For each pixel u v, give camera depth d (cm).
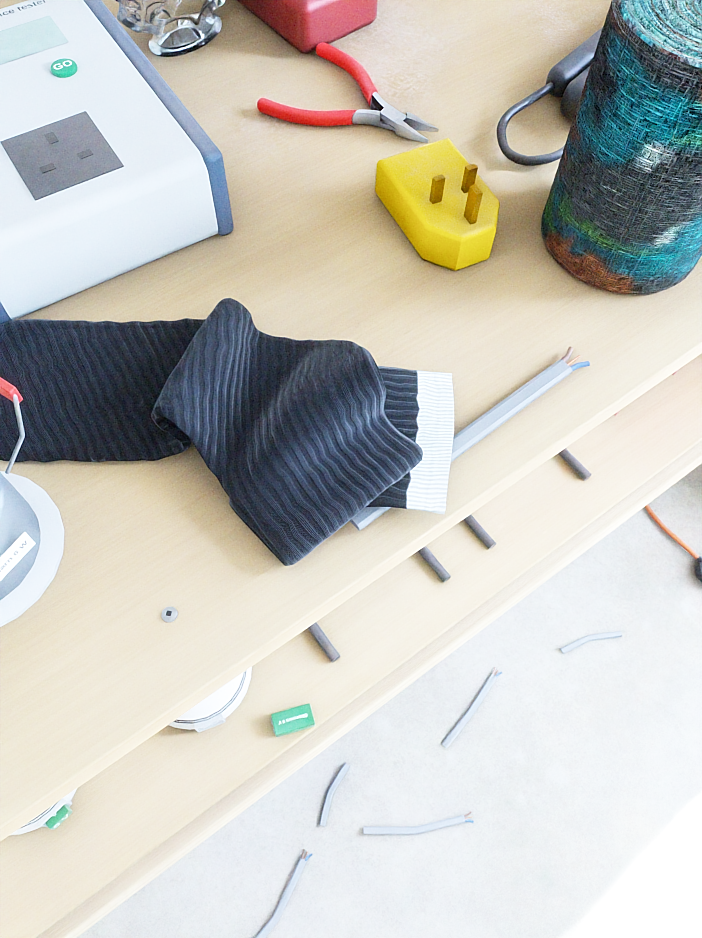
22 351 42.5
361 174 50.4
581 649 121.3
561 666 120.0
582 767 112.9
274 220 48.3
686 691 118.5
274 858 106.5
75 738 33.3
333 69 55.6
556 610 124.3
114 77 45.4
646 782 112.1
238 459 38.3
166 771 87.7
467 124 53.0
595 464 108.0
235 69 55.4
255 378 41.7
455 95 54.4
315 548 37.7
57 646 35.2
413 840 107.9
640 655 121.1
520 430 41.2
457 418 41.5
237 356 40.9
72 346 42.6
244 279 45.9
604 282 45.3
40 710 33.8
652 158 37.6
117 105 44.2
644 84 35.2
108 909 85.1
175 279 45.8
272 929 102.5
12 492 34.7
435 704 116.9
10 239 39.5
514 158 50.3
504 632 122.4
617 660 120.6
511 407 41.1
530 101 52.5
